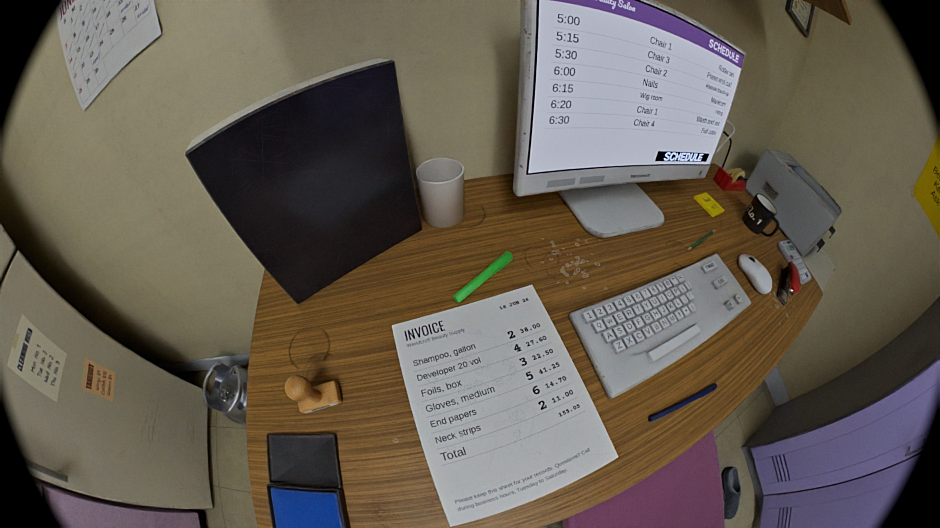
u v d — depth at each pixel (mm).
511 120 496
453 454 271
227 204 228
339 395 301
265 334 358
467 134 501
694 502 334
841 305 426
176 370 894
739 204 575
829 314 493
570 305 393
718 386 289
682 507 336
